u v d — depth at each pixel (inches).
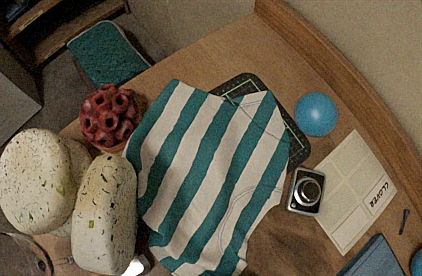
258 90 15.76
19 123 46.42
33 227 9.64
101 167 9.06
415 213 13.26
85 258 7.93
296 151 14.55
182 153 13.82
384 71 11.60
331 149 14.75
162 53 54.04
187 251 12.02
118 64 41.69
